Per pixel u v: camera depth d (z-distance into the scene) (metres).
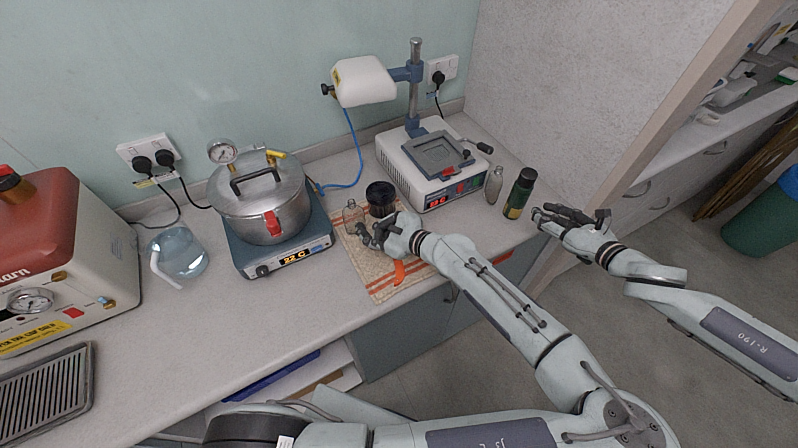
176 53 0.722
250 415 0.321
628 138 0.761
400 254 0.702
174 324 0.757
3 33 0.579
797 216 1.625
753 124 1.390
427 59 1.055
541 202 0.994
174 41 0.705
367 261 0.859
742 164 2.089
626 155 0.777
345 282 0.825
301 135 1.027
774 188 1.702
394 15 0.899
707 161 1.473
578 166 0.913
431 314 1.072
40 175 0.679
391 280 0.824
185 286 0.817
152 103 0.767
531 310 0.472
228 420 0.321
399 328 1.009
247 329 0.750
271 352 0.719
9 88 0.632
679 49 0.614
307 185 0.933
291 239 0.816
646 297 0.542
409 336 1.134
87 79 0.679
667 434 0.335
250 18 0.742
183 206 0.980
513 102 1.038
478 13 1.026
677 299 0.523
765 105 1.321
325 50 0.876
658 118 0.686
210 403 0.669
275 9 0.753
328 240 0.854
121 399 0.661
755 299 1.742
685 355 1.562
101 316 0.736
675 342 1.600
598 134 0.824
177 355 0.714
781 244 1.770
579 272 1.840
